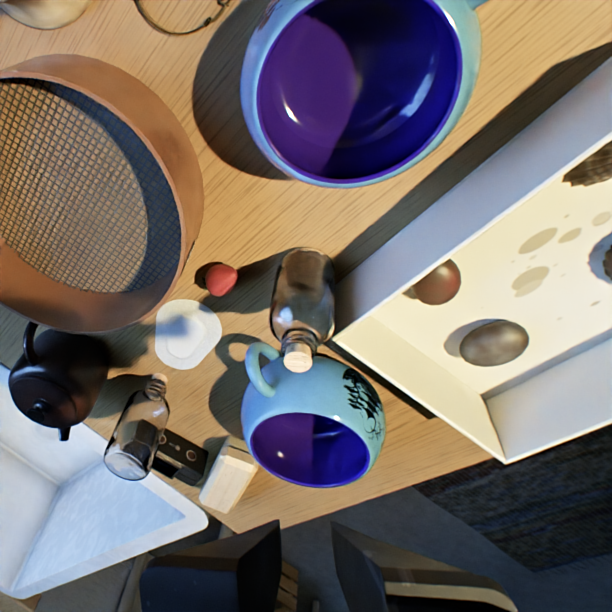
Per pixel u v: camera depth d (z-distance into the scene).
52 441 1.004
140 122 0.275
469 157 0.278
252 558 0.153
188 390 0.459
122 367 0.468
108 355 0.464
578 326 0.312
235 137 0.311
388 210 0.309
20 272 0.413
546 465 1.485
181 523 0.599
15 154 0.363
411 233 0.299
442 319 0.337
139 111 0.281
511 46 0.244
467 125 0.269
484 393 0.361
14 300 0.392
